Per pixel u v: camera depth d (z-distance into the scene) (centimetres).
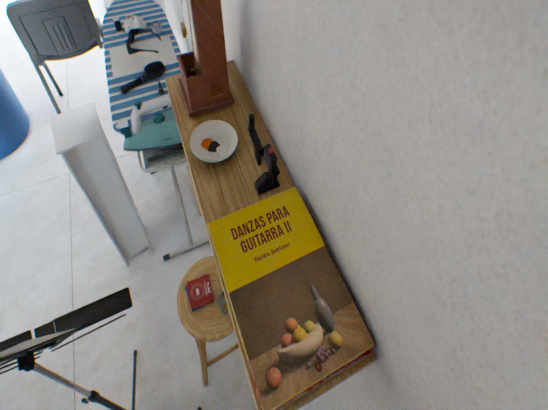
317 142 47.2
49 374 76.7
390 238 35.4
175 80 76.6
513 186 20.9
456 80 23.0
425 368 34.9
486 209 23.1
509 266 22.5
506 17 18.9
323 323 44.4
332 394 69.8
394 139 30.9
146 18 155.1
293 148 57.1
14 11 176.5
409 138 28.9
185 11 143.2
